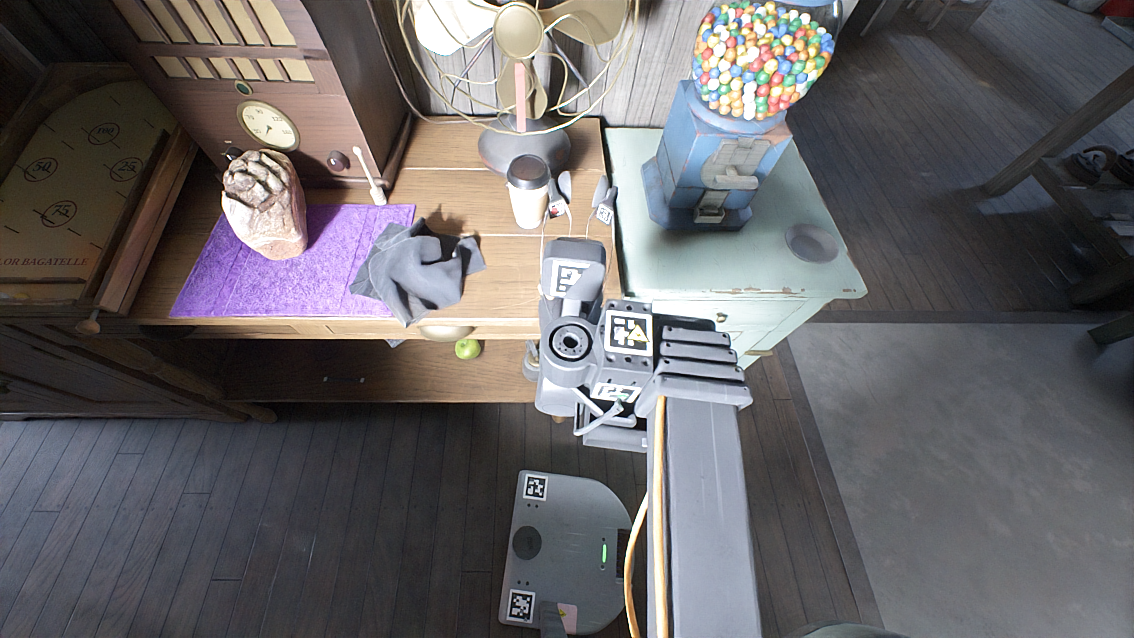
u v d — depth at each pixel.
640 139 0.795
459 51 0.718
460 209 0.663
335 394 1.035
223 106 0.559
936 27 2.623
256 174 0.548
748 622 0.182
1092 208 1.479
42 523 1.078
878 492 1.169
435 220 0.650
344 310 0.558
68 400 1.033
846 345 1.411
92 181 0.615
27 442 1.183
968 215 1.749
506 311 0.568
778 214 0.702
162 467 1.159
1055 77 2.357
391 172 0.676
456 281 0.573
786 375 1.348
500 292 0.583
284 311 0.555
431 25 0.489
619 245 0.662
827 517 1.134
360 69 0.573
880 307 1.495
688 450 0.220
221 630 0.975
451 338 0.636
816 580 1.057
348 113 0.562
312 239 0.620
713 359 0.245
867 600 1.035
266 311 0.554
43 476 1.137
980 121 2.105
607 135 0.799
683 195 0.635
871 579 1.060
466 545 1.081
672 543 0.198
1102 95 1.436
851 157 1.925
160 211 0.594
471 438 1.223
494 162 0.692
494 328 0.661
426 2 0.475
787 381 1.337
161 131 0.628
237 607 0.999
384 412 1.256
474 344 1.048
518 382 1.063
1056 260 1.633
